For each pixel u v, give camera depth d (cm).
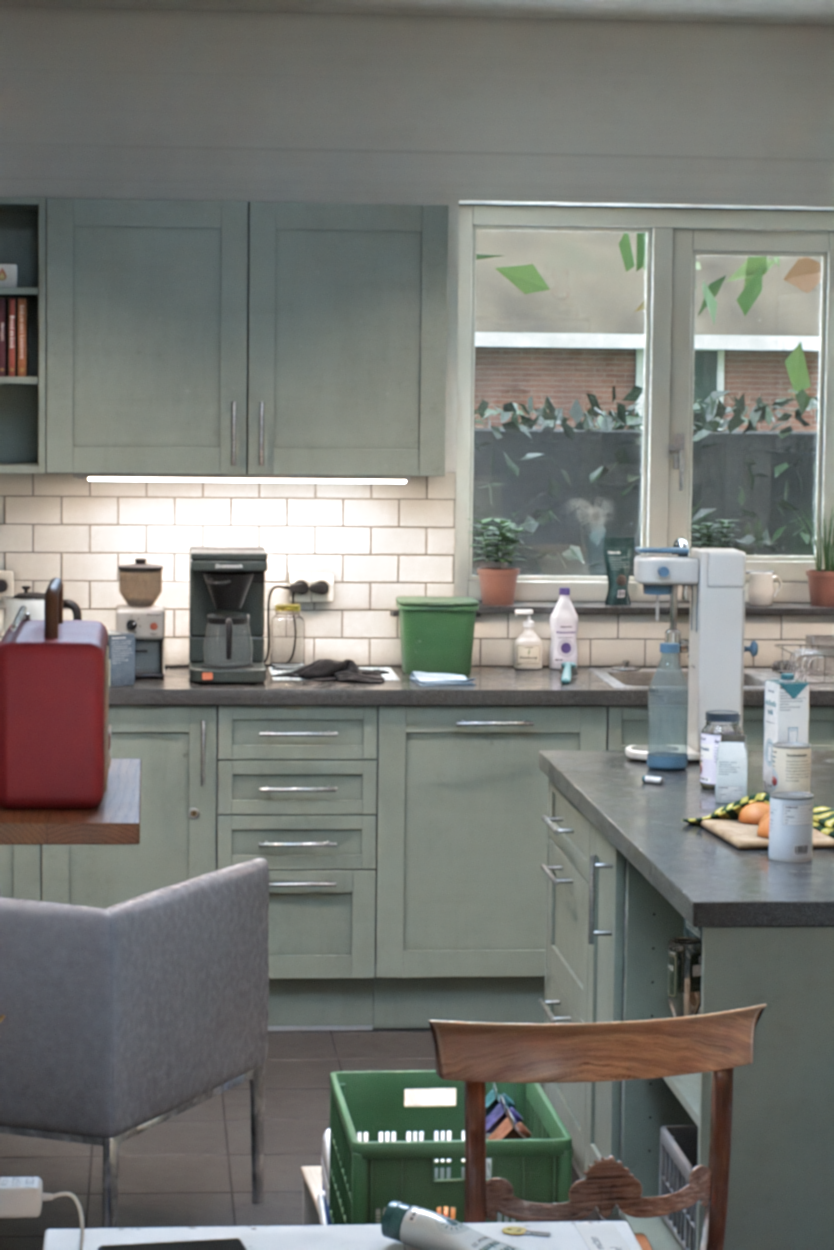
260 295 781.7
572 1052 393.4
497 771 771.9
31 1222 600.5
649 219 839.0
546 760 632.3
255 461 785.3
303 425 786.5
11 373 783.7
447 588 825.4
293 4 790.3
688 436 847.6
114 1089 551.9
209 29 807.2
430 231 784.3
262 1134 616.4
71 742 244.6
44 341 777.6
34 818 240.8
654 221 839.2
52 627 247.6
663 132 820.8
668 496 848.6
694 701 630.2
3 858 762.1
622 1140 554.4
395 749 768.1
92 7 802.2
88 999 551.0
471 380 841.2
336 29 810.3
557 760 628.0
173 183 809.8
